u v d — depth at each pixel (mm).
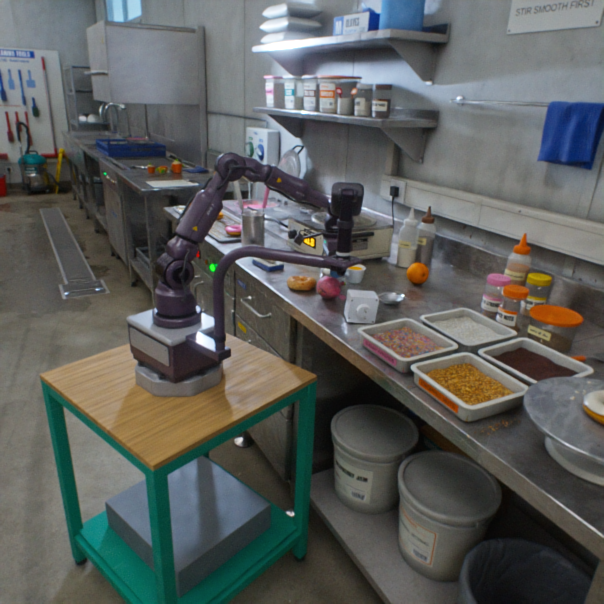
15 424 2388
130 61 3572
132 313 3604
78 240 5243
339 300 1549
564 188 1489
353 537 1598
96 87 4028
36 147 7446
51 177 7168
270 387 1413
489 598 1379
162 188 3153
